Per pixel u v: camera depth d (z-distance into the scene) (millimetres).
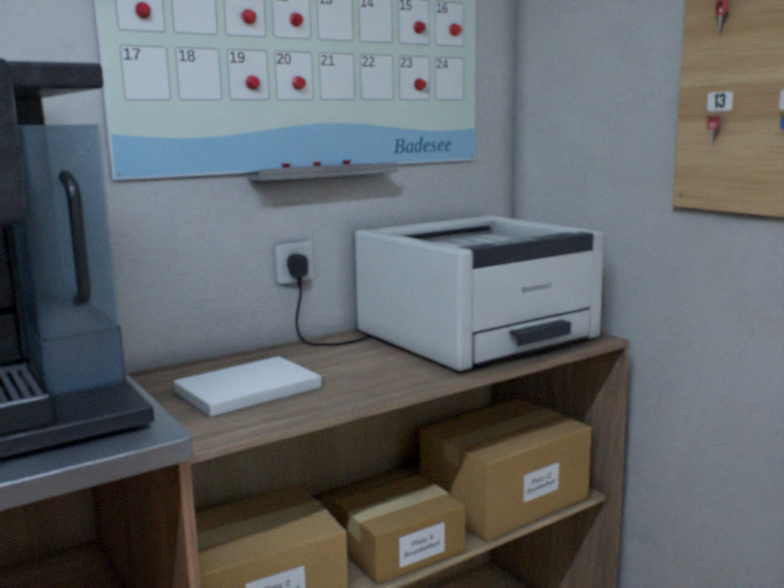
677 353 1577
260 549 1249
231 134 1469
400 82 1663
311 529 1308
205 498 1572
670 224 1548
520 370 1430
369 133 1642
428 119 1722
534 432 1619
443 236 1702
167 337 1476
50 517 1401
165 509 1000
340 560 1306
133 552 1202
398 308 1528
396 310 1535
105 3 1303
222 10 1417
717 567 1569
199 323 1508
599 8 1619
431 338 1447
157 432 910
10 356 968
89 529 1446
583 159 1713
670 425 1618
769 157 1339
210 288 1509
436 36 1695
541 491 1584
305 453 1691
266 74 1487
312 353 1542
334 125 1591
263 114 1498
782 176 1324
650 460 1675
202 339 1518
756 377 1438
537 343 1490
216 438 1137
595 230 1713
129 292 1420
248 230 1532
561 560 1849
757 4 1318
